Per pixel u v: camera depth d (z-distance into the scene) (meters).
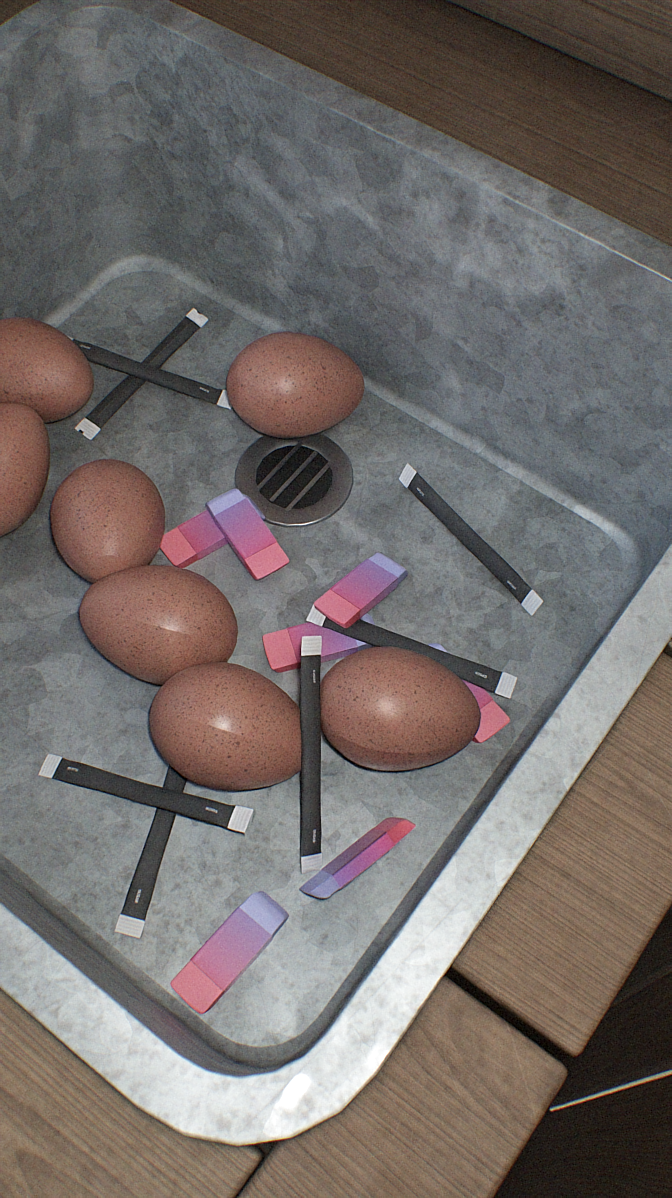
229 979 0.490
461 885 0.353
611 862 0.360
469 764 0.547
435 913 0.349
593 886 0.356
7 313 0.647
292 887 0.518
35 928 0.361
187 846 0.527
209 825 0.532
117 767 0.545
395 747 0.504
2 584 0.594
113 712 0.559
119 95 0.610
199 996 0.487
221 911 0.512
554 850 0.362
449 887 0.353
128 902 0.506
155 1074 0.326
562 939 0.348
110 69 0.597
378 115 0.527
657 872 0.358
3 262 0.623
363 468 0.630
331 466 0.630
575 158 0.518
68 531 0.550
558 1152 0.729
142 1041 0.330
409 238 0.558
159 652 0.524
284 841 0.528
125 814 0.534
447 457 0.634
